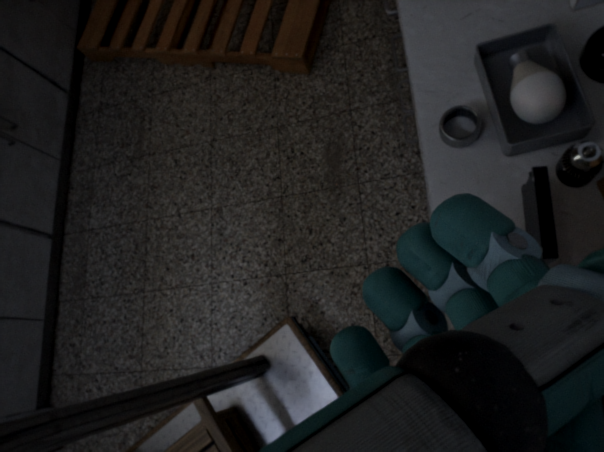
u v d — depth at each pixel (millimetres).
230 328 1542
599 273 78
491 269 114
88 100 2067
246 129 1748
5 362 1487
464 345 59
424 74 593
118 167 1895
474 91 565
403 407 53
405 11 628
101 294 1745
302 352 1270
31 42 1797
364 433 51
